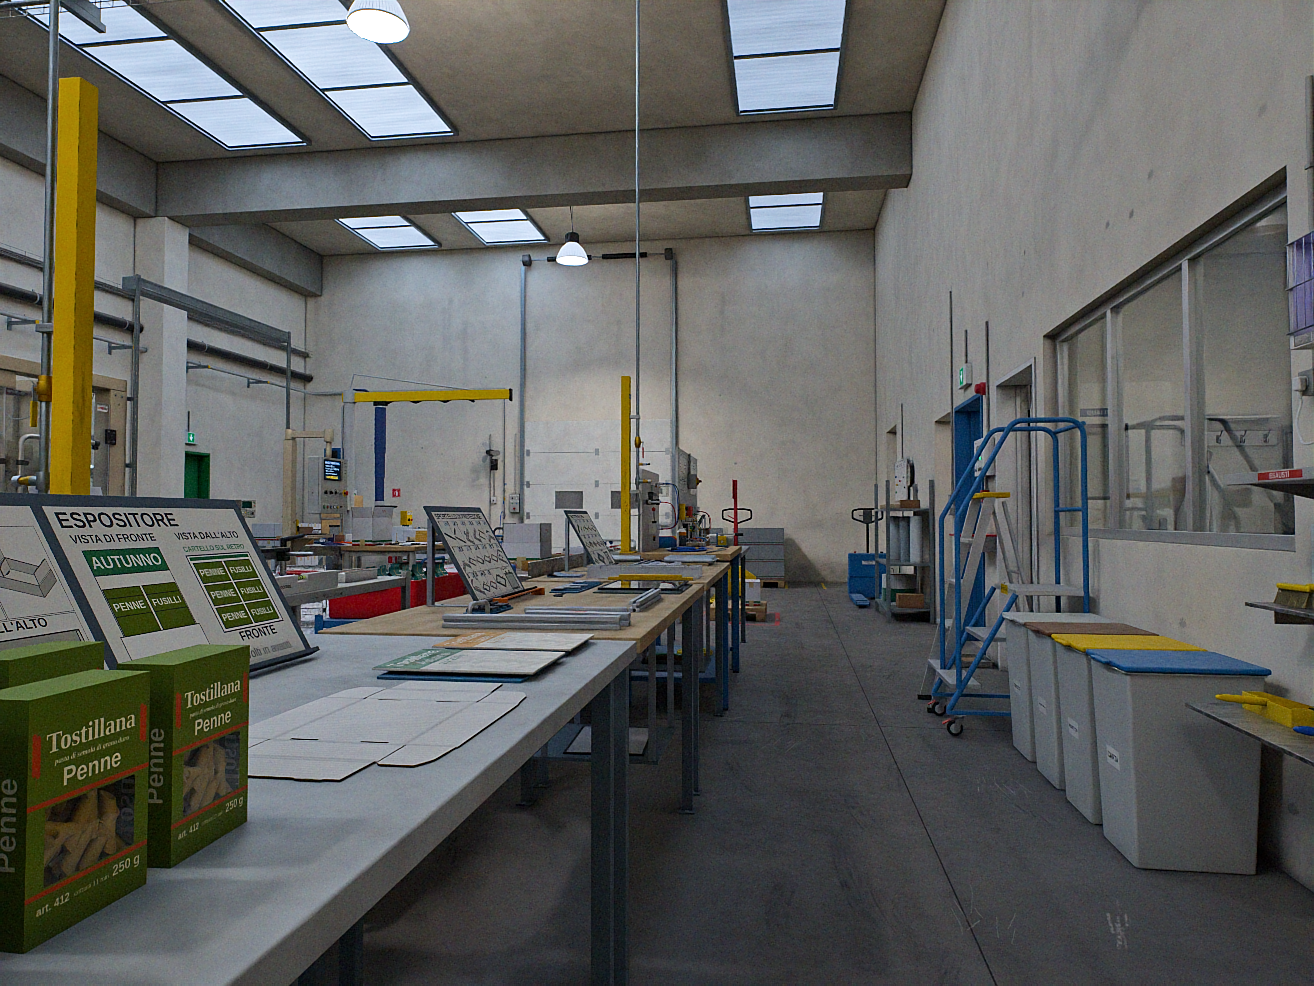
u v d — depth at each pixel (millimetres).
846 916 2398
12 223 10024
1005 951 2204
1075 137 4592
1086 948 2220
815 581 14613
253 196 11660
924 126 9479
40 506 1193
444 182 11261
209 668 686
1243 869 2674
